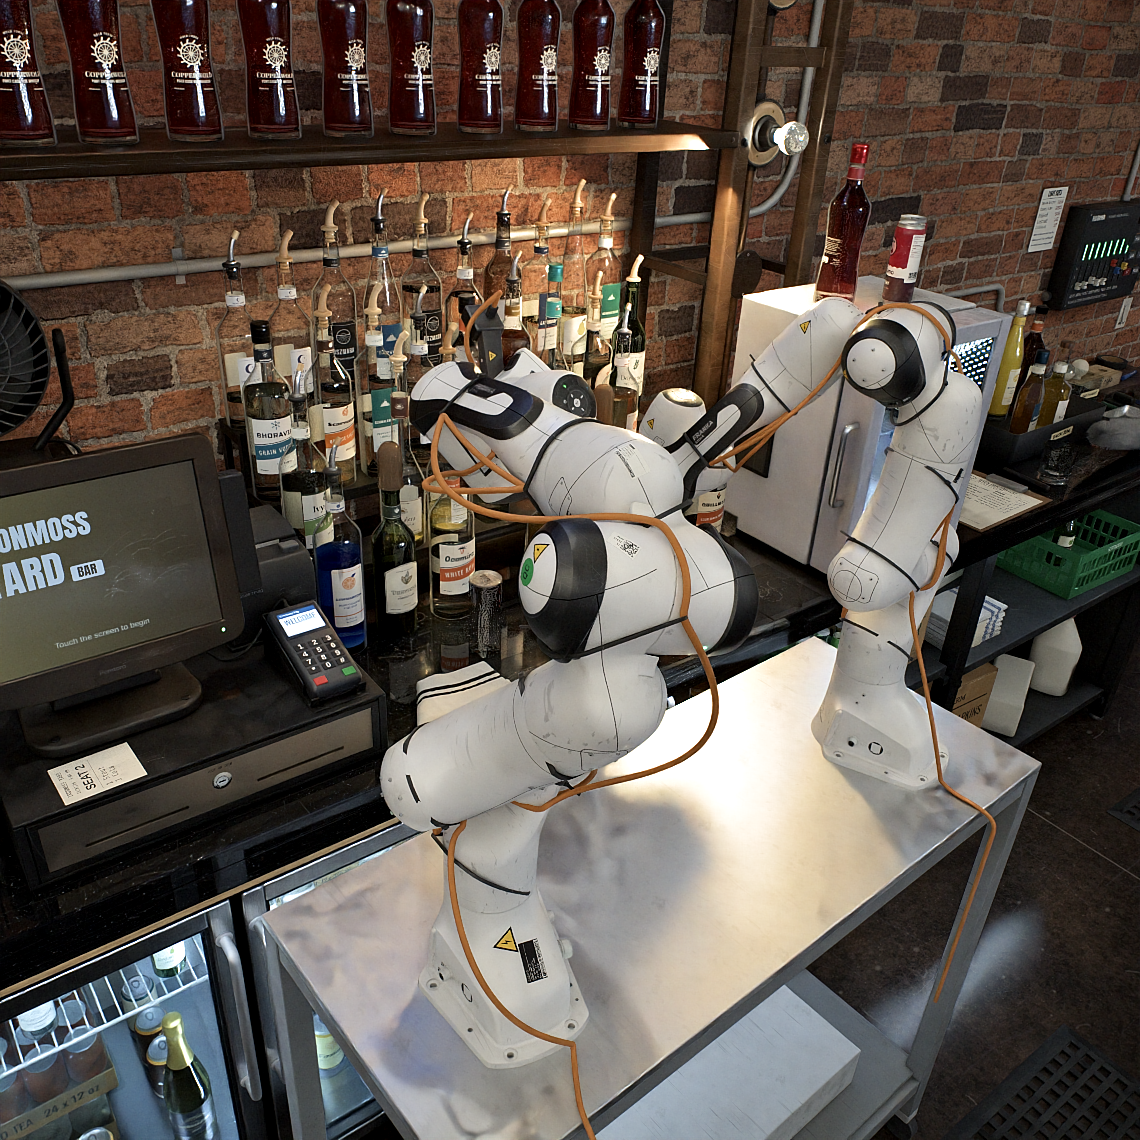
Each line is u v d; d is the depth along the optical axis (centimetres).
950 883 281.1
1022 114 304.8
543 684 90.8
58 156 129.8
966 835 157.0
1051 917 272.2
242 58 168.9
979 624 272.5
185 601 136.9
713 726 97.9
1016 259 336.3
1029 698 338.1
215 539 136.8
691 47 222.3
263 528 159.7
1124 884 284.1
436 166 198.0
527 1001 115.0
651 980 125.8
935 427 137.8
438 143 160.2
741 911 136.2
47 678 128.6
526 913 118.5
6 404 159.7
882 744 161.2
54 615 127.3
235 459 198.5
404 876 138.7
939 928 267.0
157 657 136.5
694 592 84.2
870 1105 198.8
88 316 171.4
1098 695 343.5
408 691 167.4
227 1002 158.4
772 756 165.0
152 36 159.7
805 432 199.8
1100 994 251.2
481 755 99.2
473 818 114.8
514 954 116.5
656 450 89.4
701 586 84.6
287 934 129.2
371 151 154.2
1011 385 289.7
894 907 272.5
